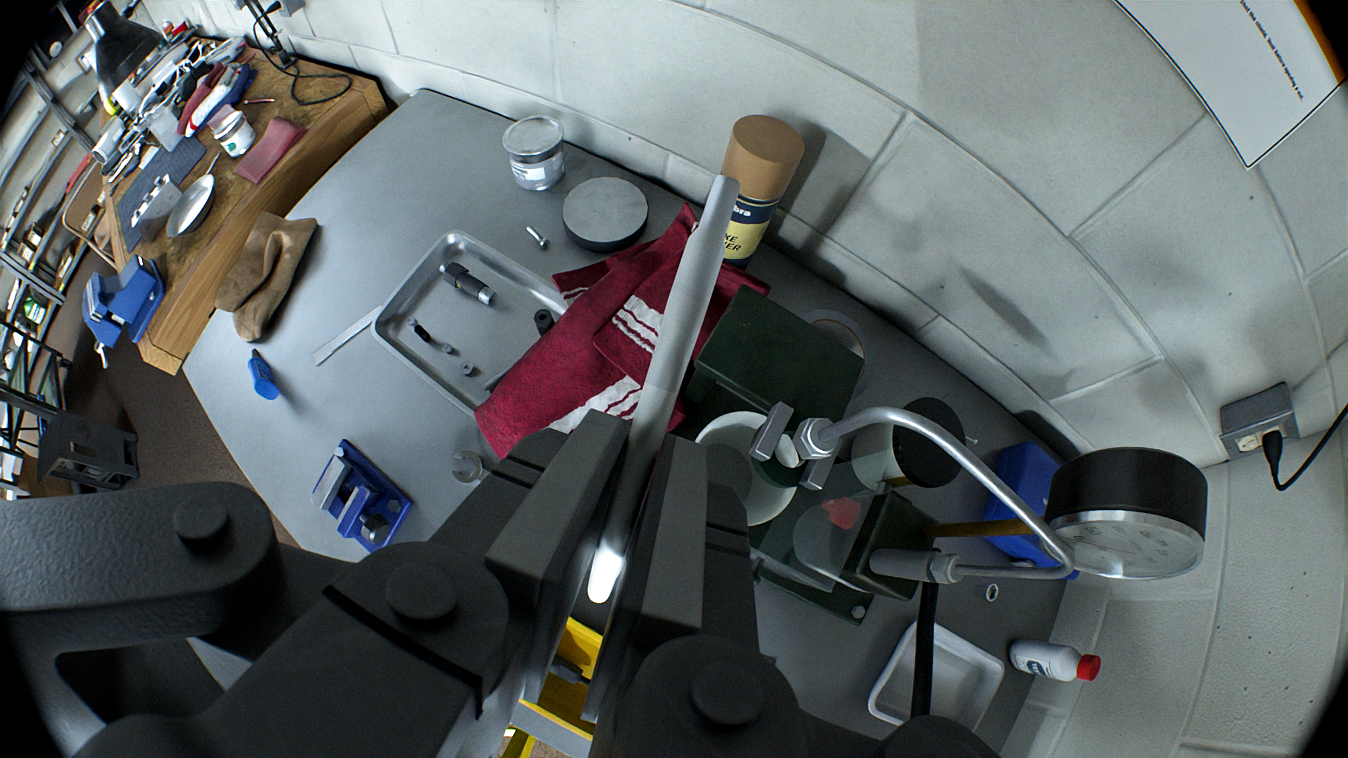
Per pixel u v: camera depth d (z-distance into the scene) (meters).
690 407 0.451
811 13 0.265
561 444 0.057
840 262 0.508
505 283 0.480
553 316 0.474
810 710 0.369
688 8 0.313
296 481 0.366
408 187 0.510
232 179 0.478
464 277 0.449
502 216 0.511
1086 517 0.134
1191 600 0.234
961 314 0.453
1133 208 0.213
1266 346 0.152
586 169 0.552
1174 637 0.231
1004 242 0.340
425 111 0.564
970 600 0.428
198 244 0.428
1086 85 0.174
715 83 0.378
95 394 0.878
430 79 0.563
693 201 0.558
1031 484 0.426
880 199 0.397
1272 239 0.104
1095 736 0.252
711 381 0.359
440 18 0.425
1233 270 0.156
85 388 0.852
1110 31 0.129
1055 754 0.289
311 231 0.455
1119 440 0.407
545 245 0.498
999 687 0.388
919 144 0.318
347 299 0.445
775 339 0.261
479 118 0.567
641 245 0.510
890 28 0.241
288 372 0.403
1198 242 0.176
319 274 0.450
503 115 0.578
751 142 0.321
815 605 0.400
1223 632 0.158
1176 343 0.254
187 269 0.412
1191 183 0.153
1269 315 0.136
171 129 0.505
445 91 0.578
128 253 0.386
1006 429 0.514
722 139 0.441
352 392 0.412
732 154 0.334
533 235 0.499
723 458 0.435
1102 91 0.168
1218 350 0.210
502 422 0.396
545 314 0.427
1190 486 0.098
